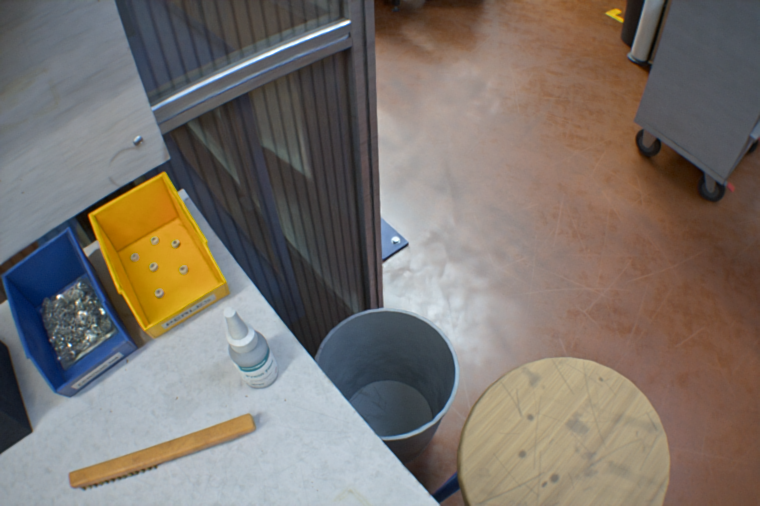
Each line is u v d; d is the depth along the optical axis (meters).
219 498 0.404
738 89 1.358
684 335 1.412
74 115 0.476
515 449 0.647
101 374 0.475
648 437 0.640
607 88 2.238
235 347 0.413
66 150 0.494
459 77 2.266
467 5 2.776
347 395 1.306
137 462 0.399
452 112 2.096
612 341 1.417
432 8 2.744
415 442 1.031
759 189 1.818
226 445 0.436
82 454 0.421
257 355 0.428
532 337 1.440
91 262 0.571
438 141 1.978
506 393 0.700
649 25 2.203
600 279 1.557
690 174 1.866
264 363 0.439
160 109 0.567
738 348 1.366
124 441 0.433
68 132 0.483
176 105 0.579
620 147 1.962
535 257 1.619
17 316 0.435
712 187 1.706
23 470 0.403
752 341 1.376
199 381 0.476
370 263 1.136
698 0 1.303
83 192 0.543
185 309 0.490
